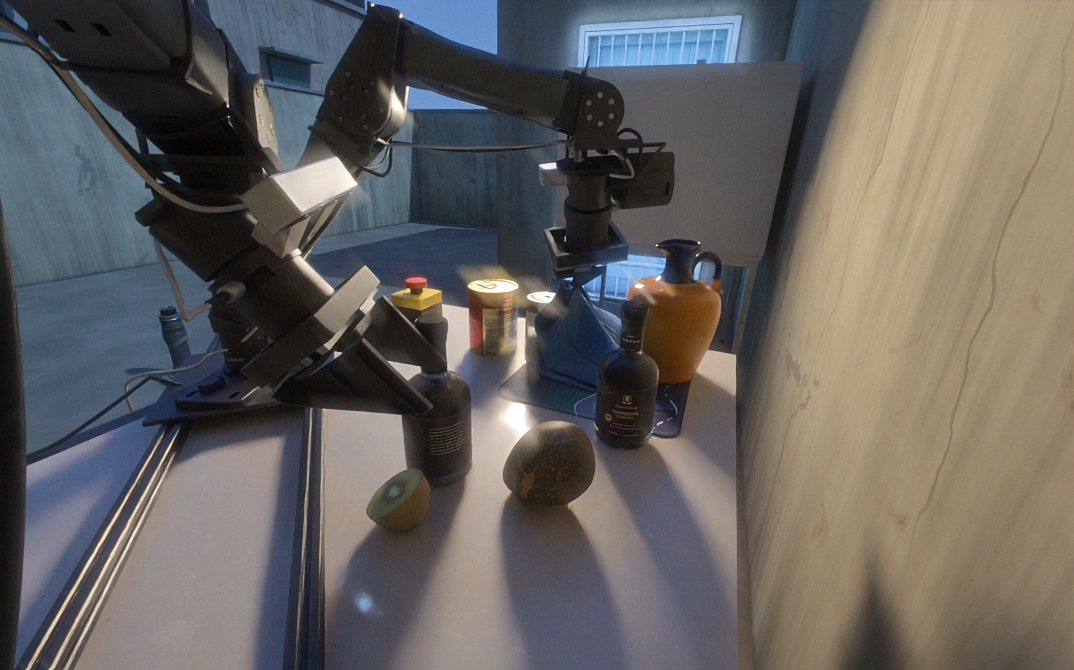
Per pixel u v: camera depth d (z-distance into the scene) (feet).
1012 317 1.338
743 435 6.446
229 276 0.930
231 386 1.715
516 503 1.355
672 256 2.010
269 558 1.139
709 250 6.490
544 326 2.085
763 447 4.817
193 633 0.956
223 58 0.823
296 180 0.855
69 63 0.659
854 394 2.484
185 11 0.699
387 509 1.158
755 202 6.060
